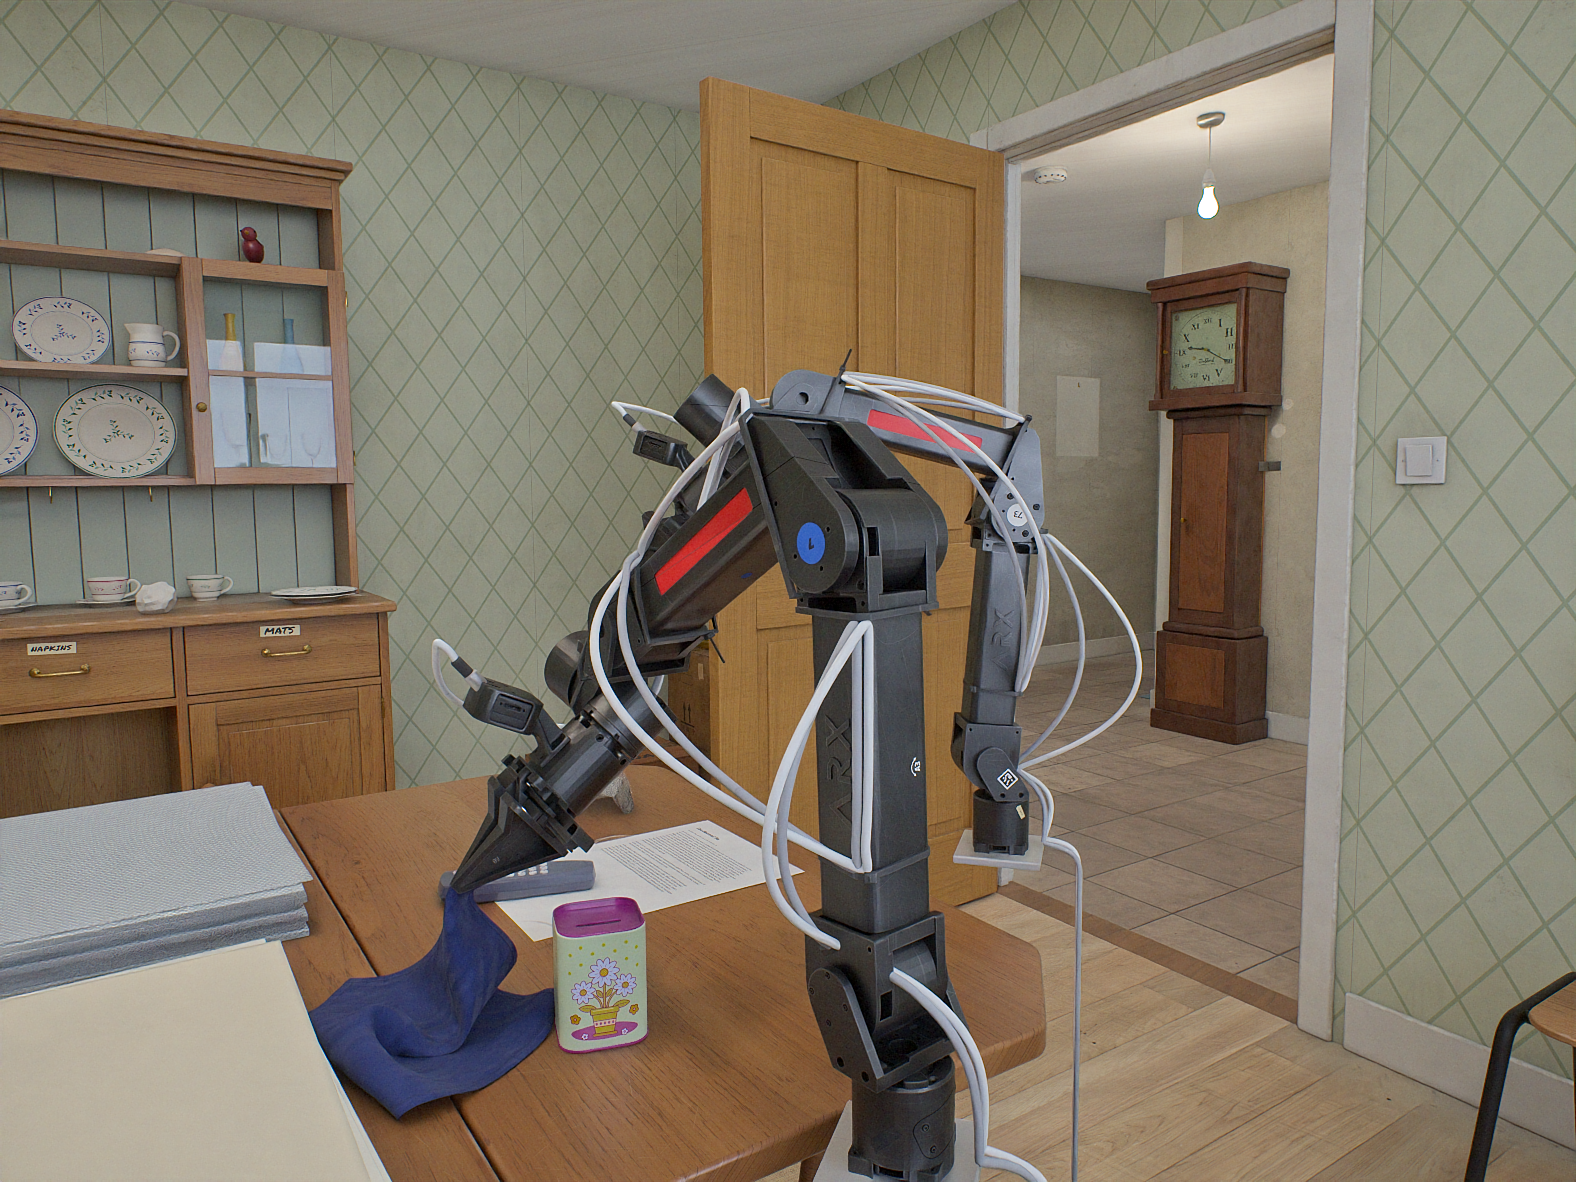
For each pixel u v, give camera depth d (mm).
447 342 3111
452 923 774
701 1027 795
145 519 2692
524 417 3257
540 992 826
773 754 2463
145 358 2531
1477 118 1850
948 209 2675
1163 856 3259
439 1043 767
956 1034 588
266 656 2486
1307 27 2075
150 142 2451
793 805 2510
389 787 2667
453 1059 751
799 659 2489
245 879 975
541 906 1026
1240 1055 2125
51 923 880
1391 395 2000
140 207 2637
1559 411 1775
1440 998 1993
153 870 1001
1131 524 7050
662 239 3472
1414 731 2003
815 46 2986
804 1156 672
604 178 3345
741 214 2300
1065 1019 2274
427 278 3066
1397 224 1972
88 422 2589
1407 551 1993
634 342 3444
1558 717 1803
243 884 963
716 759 2381
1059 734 4839
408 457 3074
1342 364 2058
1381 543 2032
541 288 3257
